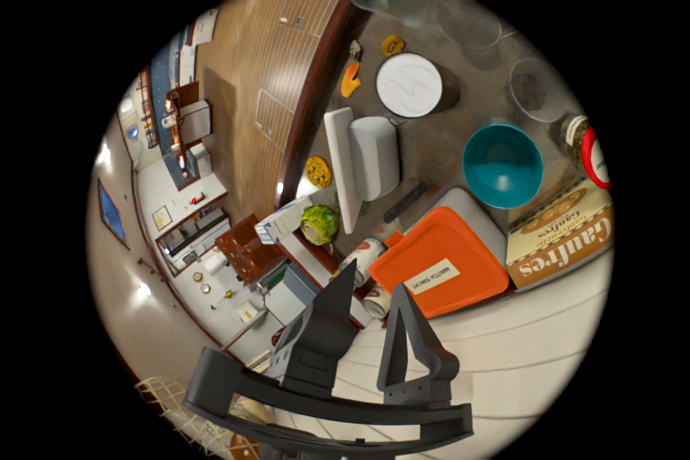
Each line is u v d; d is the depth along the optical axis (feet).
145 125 8.010
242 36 4.321
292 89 4.833
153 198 10.091
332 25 0.756
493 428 0.384
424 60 0.521
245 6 3.290
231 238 10.279
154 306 4.068
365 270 1.590
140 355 1.645
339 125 0.881
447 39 0.614
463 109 0.816
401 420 0.206
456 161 1.009
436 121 0.947
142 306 3.193
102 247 2.398
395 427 0.771
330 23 0.751
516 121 0.668
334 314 0.278
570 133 0.387
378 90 0.700
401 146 1.170
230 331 9.244
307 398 0.183
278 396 0.169
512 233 0.930
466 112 0.815
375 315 1.817
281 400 0.167
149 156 10.173
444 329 1.294
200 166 11.463
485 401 0.542
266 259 10.653
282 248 2.743
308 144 1.628
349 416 0.186
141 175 10.103
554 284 0.673
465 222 0.839
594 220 0.383
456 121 0.879
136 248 5.668
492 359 0.720
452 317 1.333
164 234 9.663
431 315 1.274
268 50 4.304
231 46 4.864
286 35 3.694
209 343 6.602
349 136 1.026
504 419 0.385
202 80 7.399
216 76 6.478
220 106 7.621
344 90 1.133
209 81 7.042
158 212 9.935
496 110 0.707
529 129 0.642
